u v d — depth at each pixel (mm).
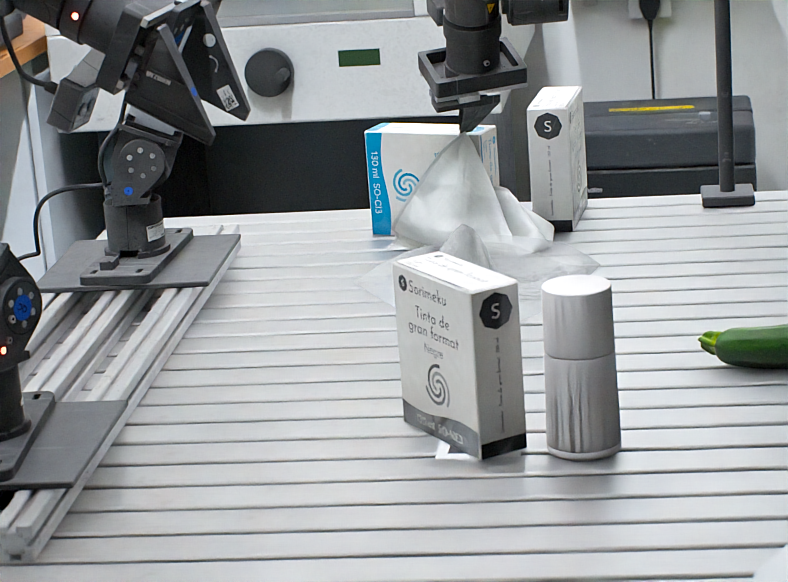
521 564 1454
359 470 1652
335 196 4204
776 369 1813
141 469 1689
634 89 4189
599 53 4177
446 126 2316
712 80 4163
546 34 4179
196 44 1712
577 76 4197
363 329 2016
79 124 1713
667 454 1636
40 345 1999
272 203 4226
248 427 1768
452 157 2257
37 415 1696
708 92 4171
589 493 1570
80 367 1893
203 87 1723
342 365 1912
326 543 1515
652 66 4114
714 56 4148
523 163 4265
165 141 2121
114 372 1843
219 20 3399
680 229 2287
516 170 4272
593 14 4155
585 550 1474
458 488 1599
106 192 2131
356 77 3398
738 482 1569
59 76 3464
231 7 3526
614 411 1635
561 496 1570
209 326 2062
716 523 1498
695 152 3750
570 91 2354
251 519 1569
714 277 2099
